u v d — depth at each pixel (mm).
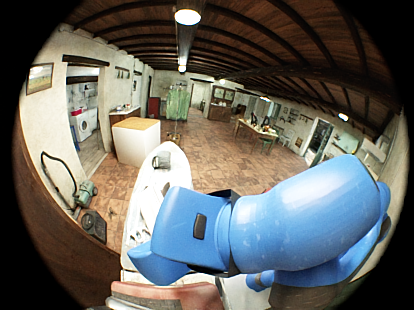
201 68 3494
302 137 4238
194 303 121
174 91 2061
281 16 353
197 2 315
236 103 9700
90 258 166
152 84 4621
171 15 605
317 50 525
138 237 342
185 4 332
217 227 83
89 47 452
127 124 1615
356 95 577
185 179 737
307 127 3927
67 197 590
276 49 1035
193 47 1671
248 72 2439
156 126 1952
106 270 222
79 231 188
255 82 4096
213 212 94
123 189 1385
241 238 66
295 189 61
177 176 745
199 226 78
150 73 3824
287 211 54
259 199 87
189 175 779
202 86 8256
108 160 1786
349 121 1727
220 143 3584
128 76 2069
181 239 66
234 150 3348
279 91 3401
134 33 845
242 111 9029
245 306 190
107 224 841
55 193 377
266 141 3368
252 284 294
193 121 5261
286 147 5003
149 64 3215
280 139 5639
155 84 4669
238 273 55
